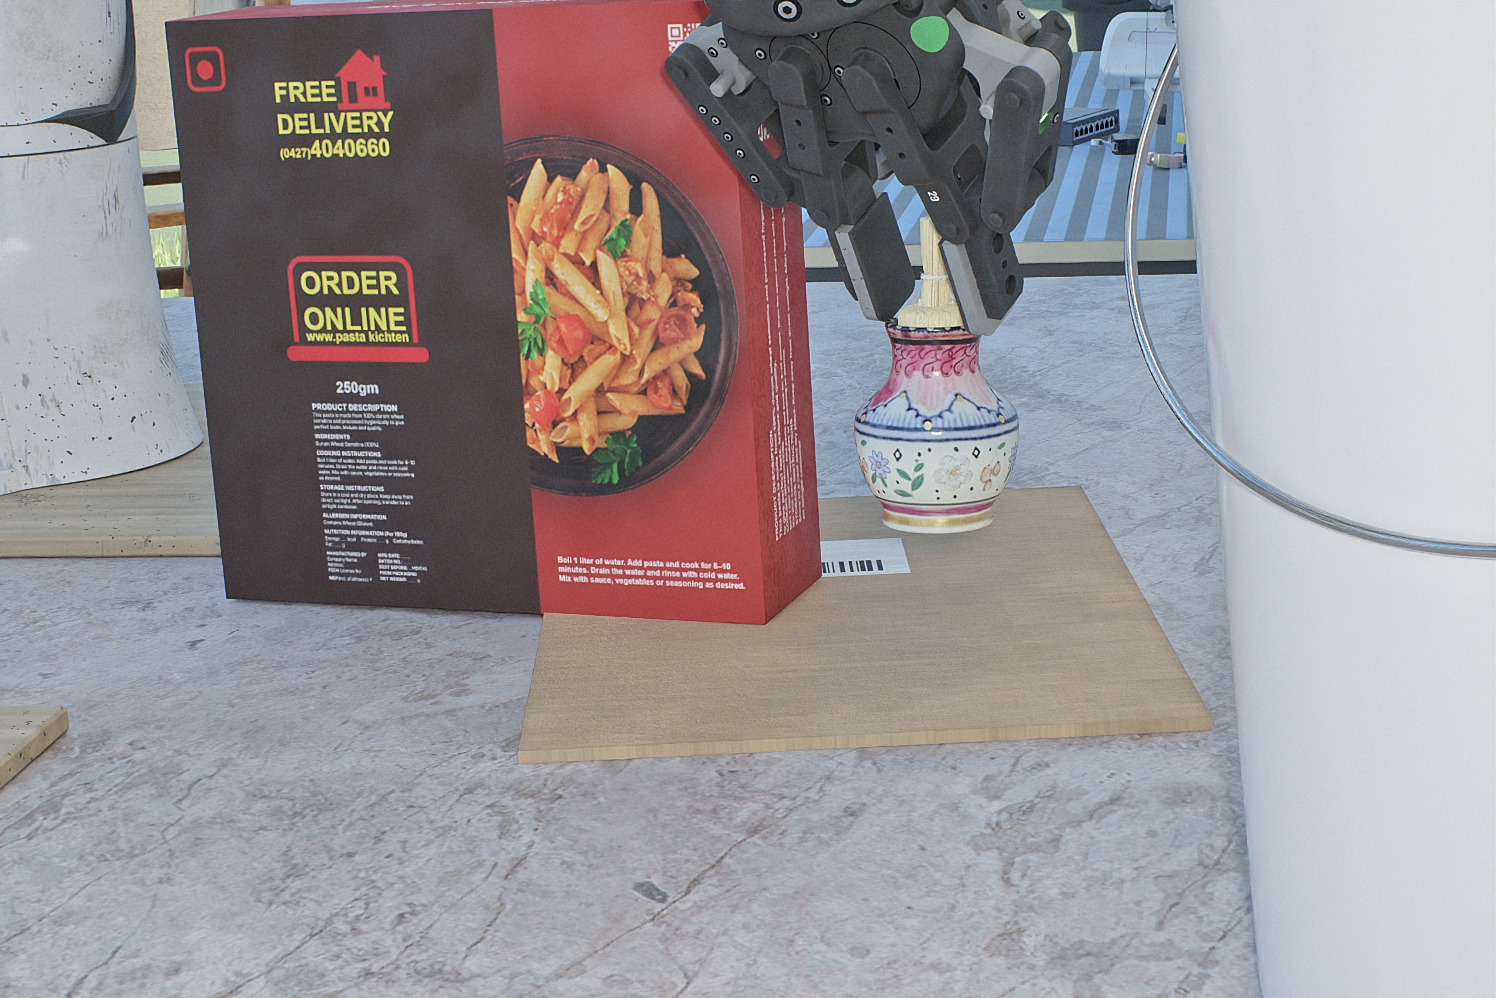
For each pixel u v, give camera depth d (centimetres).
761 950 69.3
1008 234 84.8
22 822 80.7
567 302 94.9
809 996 66.4
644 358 94.4
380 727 87.8
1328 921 59.0
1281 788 59.9
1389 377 53.3
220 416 100.9
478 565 98.7
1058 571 100.3
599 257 94.1
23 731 86.2
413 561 99.6
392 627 98.7
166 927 72.5
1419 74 50.8
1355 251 53.2
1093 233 252.9
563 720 86.3
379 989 68.0
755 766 82.6
